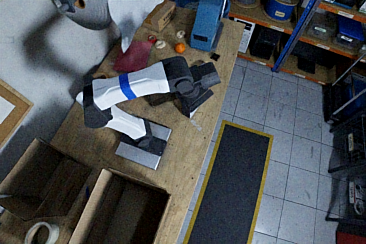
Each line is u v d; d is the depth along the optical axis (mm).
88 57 982
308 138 1817
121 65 1079
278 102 2007
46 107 796
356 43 1714
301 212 1485
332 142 1799
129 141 850
